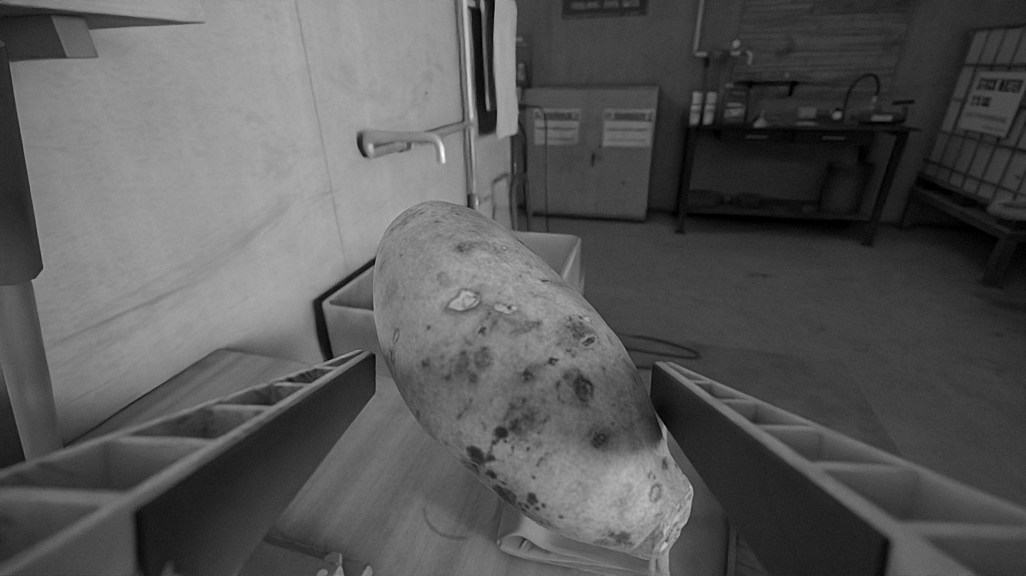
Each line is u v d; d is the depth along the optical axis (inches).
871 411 72.96
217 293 27.80
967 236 144.62
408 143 44.44
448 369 3.71
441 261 4.05
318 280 36.53
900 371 82.41
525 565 15.45
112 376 22.57
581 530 3.53
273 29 29.85
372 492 18.24
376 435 21.10
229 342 28.98
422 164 51.45
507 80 65.64
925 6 131.46
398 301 4.09
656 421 4.02
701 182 167.32
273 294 32.12
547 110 154.19
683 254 135.30
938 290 111.10
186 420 2.63
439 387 3.75
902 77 139.42
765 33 143.50
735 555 51.67
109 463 2.23
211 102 26.18
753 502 2.59
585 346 3.83
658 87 151.87
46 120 19.13
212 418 2.75
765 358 86.61
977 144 120.56
